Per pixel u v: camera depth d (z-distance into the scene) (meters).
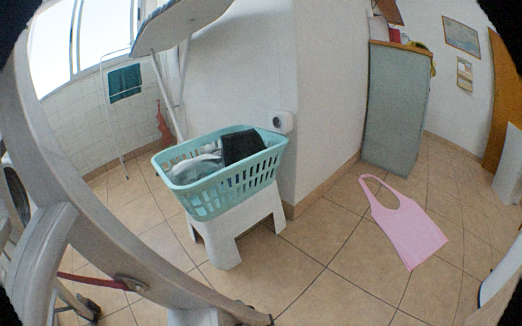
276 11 0.415
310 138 0.664
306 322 0.421
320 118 0.665
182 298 0.214
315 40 0.486
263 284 0.552
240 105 0.752
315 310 0.451
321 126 0.691
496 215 0.430
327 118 0.704
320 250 0.649
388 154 1.023
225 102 0.823
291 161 0.672
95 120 1.106
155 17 0.364
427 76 0.606
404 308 0.362
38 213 0.081
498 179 0.570
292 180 0.709
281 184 0.768
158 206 0.913
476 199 0.651
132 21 0.932
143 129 1.496
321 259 0.614
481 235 0.415
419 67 0.612
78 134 1.015
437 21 0.754
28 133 0.055
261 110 0.675
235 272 0.596
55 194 0.093
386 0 0.620
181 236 0.740
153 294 0.199
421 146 1.432
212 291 0.258
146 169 1.289
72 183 0.107
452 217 0.617
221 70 0.743
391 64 0.745
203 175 0.652
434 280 0.394
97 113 1.098
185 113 1.244
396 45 0.640
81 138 1.051
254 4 0.447
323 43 0.518
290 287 0.534
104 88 0.956
